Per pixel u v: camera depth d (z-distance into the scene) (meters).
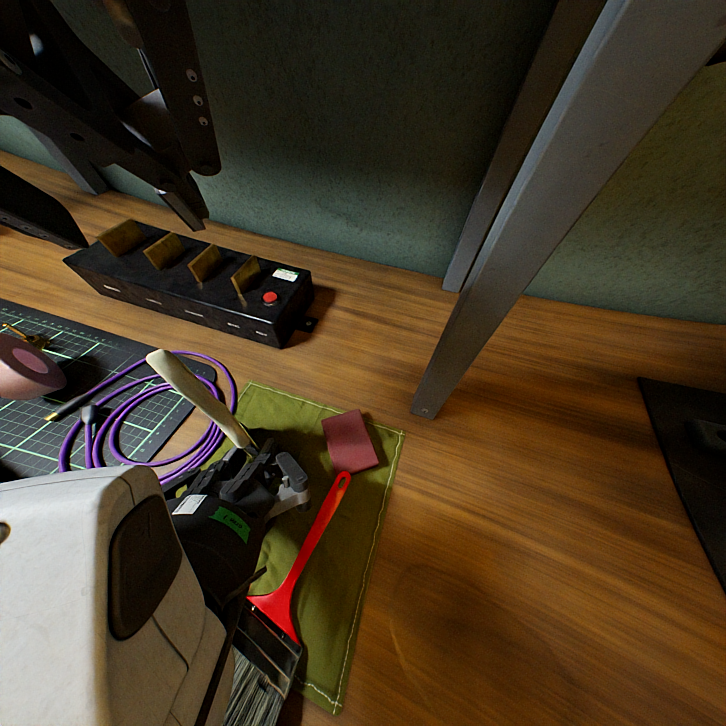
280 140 0.405
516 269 0.152
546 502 0.284
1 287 0.421
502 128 0.325
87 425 0.302
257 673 0.204
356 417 0.308
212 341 0.385
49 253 0.467
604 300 0.439
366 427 0.302
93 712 0.072
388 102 0.338
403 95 0.330
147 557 0.087
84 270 0.379
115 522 0.078
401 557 0.253
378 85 0.331
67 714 0.071
